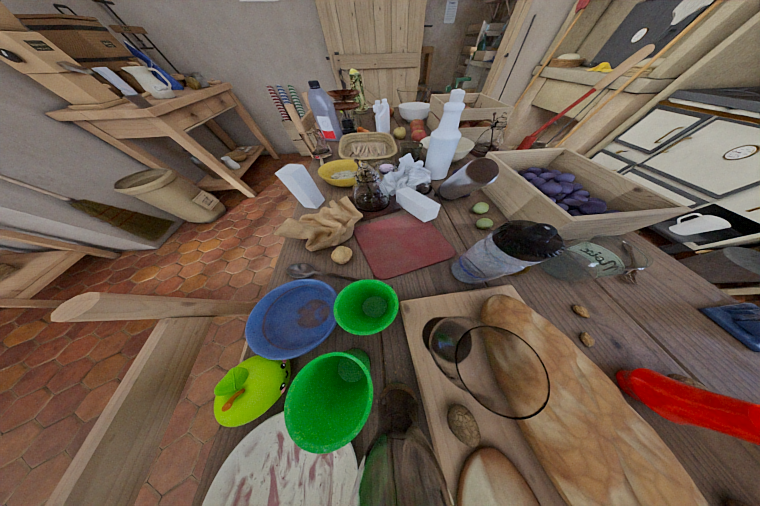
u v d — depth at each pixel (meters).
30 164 0.838
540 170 0.476
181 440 0.644
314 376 0.184
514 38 1.517
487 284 0.317
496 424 0.186
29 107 0.859
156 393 0.187
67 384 0.757
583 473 0.131
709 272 0.938
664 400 0.183
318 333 0.249
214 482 0.165
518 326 0.197
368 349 0.252
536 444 0.155
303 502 0.165
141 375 0.179
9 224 0.868
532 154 0.473
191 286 1.057
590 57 1.505
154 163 1.239
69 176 0.941
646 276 0.322
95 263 1.181
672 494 0.120
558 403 0.153
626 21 1.266
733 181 0.882
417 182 0.443
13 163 0.799
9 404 0.717
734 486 0.171
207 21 1.271
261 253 1.217
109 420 0.155
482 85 2.834
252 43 1.392
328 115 0.681
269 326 0.241
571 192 0.419
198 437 0.649
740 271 0.853
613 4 1.329
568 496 0.138
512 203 0.404
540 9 1.384
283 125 1.886
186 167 1.540
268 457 0.184
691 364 0.235
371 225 0.416
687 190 1.031
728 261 0.877
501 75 1.766
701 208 1.014
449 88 0.887
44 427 0.675
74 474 0.135
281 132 2.063
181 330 0.221
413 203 0.398
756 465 0.179
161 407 0.188
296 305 0.281
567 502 0.140
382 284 0.219
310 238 0.343
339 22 1.272
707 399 0.163
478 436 0.165
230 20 1.277
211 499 0.160
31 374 0.782
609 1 1.331
